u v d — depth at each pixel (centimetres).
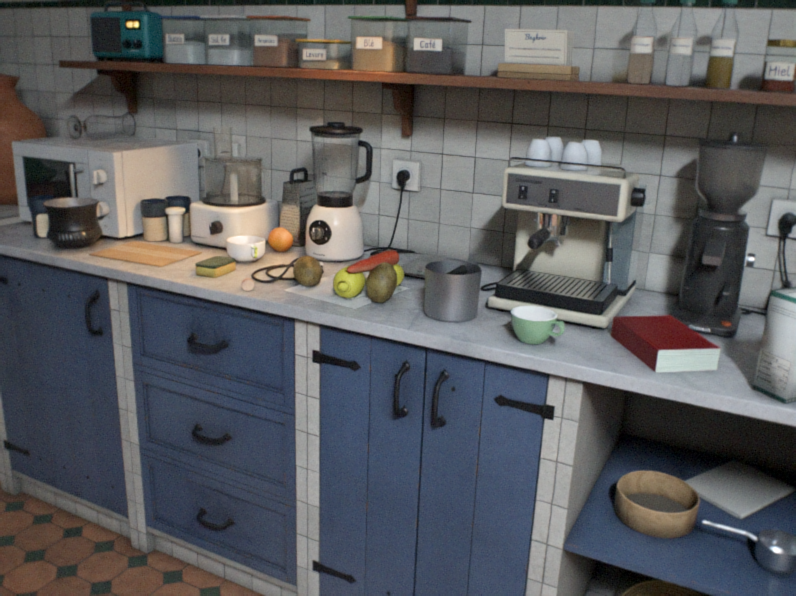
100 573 216.1
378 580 185.4
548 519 158.9
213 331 191.0
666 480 175.5
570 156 166.3
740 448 194.3
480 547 168.8
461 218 215.9
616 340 158.6
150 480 216.7
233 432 196.8
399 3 208.2
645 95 161.4
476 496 165.9
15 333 228.9
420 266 203.9
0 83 261.8
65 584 210.7
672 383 137.9
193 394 199.0
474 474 164.7
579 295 166.1
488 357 153.0
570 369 145.5
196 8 240.1
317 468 185.3
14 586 208.8
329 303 175.8
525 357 149.3
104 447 222.4
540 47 174.4
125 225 225.3
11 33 282.3
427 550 176.0
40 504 247.8
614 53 185.7
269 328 182.2
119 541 230.9
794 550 154.3
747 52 172.1
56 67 275.6
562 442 152.9
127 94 257.1
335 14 218.0
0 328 231.9
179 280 189.1
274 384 186.0
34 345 225.9
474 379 158.7
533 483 158.5
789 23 166.8
